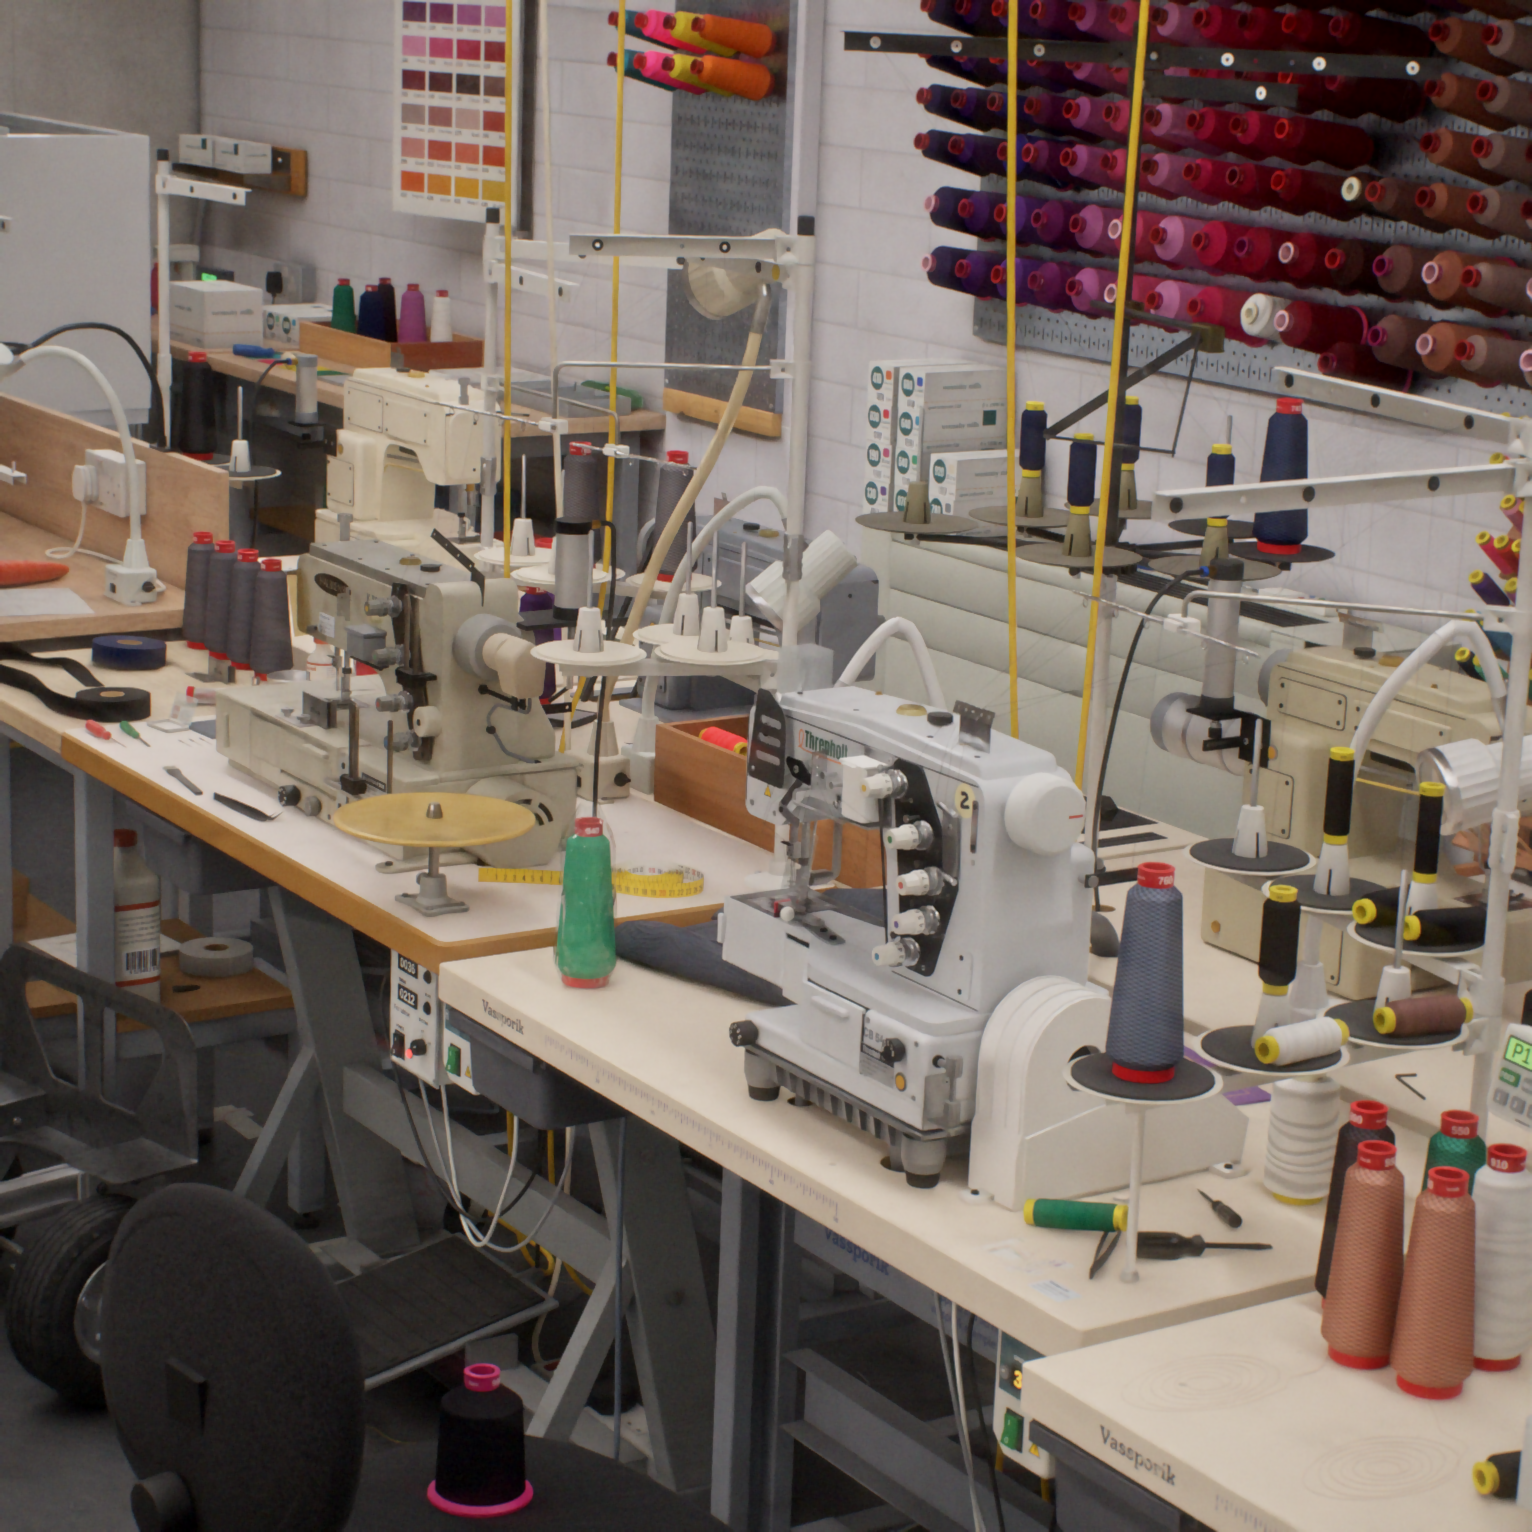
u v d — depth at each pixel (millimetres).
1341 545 5180
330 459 5307
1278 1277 2659
